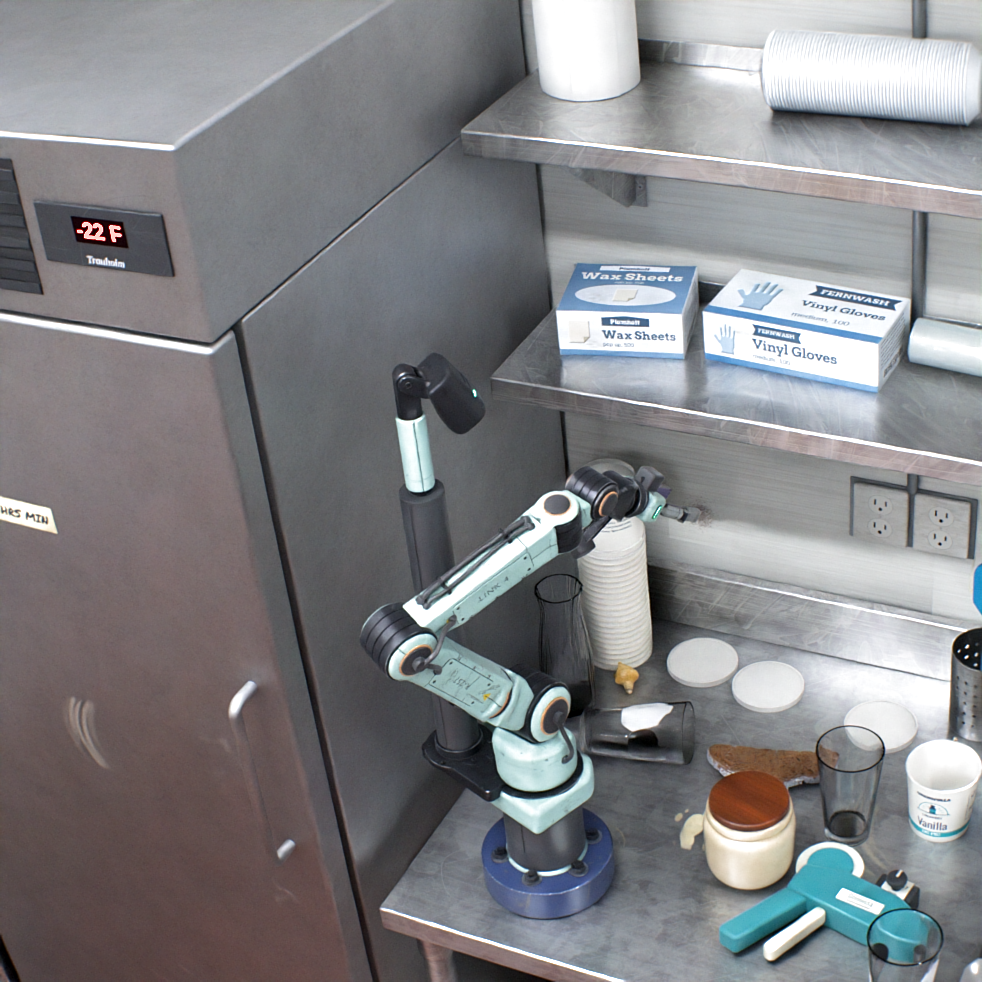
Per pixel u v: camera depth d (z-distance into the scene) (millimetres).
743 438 2153
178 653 2106
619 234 2404
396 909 2269
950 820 2228
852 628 2544
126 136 1713
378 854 2335
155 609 2080
